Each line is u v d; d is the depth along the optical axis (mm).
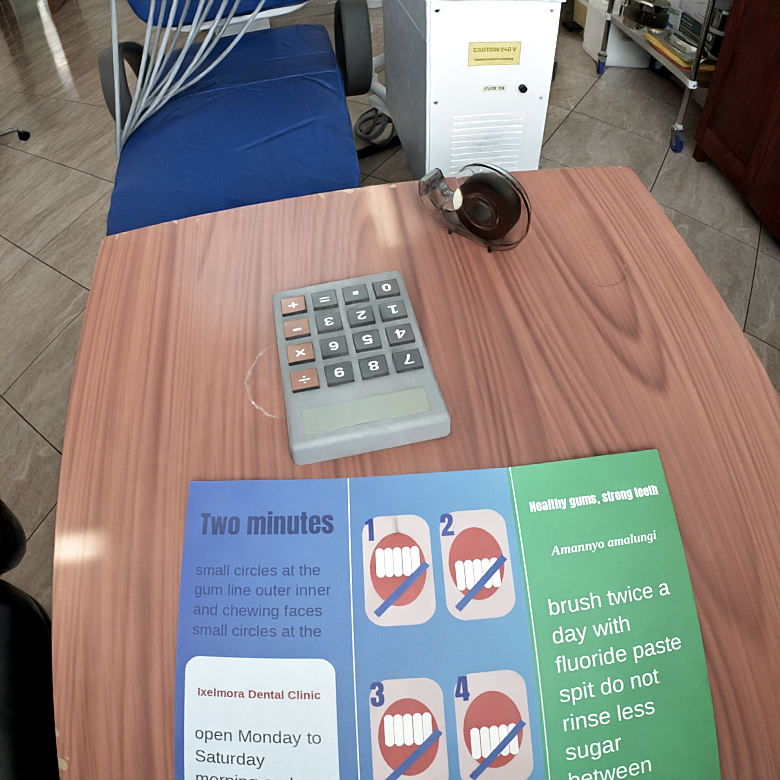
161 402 410
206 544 344
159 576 336
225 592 327
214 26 954
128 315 461
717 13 1566
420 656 307
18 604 560
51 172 1942
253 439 391
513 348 427
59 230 1713
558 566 332
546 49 908
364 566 339
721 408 391
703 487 357
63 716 281
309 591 330
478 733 280
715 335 430
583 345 427
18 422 1287
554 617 315
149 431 396
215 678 297
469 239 495
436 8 821
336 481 371
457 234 499
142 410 407
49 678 542
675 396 399
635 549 331
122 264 498
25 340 1441
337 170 957
